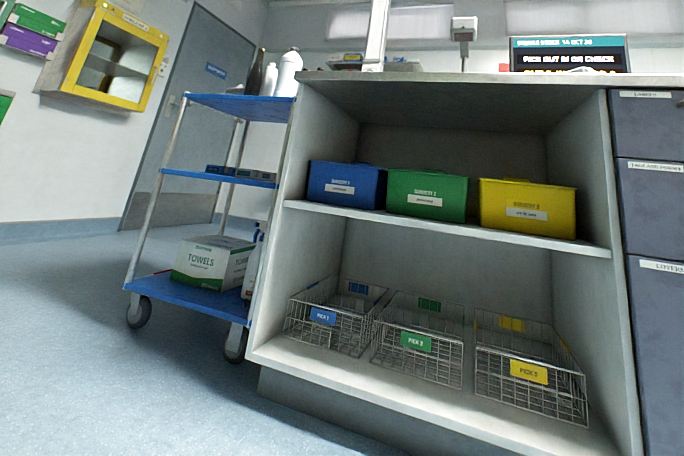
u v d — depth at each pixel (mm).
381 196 1038
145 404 758
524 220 832
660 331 607
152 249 2083
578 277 886
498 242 1250
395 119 1412
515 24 3178
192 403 781
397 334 1028
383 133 1526
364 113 1373
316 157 1136
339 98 1184
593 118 812
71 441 638
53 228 2068
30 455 598
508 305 1176
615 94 759
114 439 654
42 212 2014
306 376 766
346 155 1411
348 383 742
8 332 975
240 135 3641
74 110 2161
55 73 1993
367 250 1376
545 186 837
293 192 993
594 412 751
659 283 629
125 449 635
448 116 1243
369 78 945
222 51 3427
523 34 3113
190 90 3051
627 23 2876
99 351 939
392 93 1041
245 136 1656
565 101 909
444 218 887
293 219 998
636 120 729
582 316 847
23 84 1912
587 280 820
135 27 2349
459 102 1045
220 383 866
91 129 2261
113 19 2204
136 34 2357
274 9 4125
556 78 797
